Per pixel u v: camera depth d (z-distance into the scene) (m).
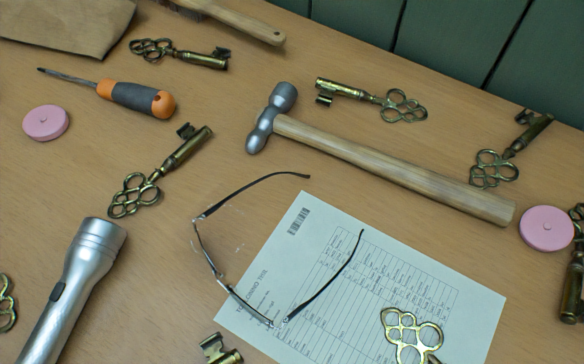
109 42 0.591
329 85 0.561
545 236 0.456
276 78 0.587
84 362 0.398
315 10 0.650
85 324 0.415
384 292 0.438
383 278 0.445
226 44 0.619
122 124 0.540
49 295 0.429
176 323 0.418
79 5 0.580
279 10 0.660
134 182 0.498
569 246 0.469
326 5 0.632
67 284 0.400
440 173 0.513
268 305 0.428
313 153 0.524
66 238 0.460
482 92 0.582
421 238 0.470
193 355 0.403
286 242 0.463
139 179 0.500
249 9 0.659
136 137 0.531
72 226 0.468
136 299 0.429
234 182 0.501
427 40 0.587
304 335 0.414
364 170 0.513
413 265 0.453
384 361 0.404
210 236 0.465
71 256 0.408
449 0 0.528
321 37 0.631
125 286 0.435
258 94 0.571
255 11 0.657
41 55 0.599
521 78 0.556
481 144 0.537
